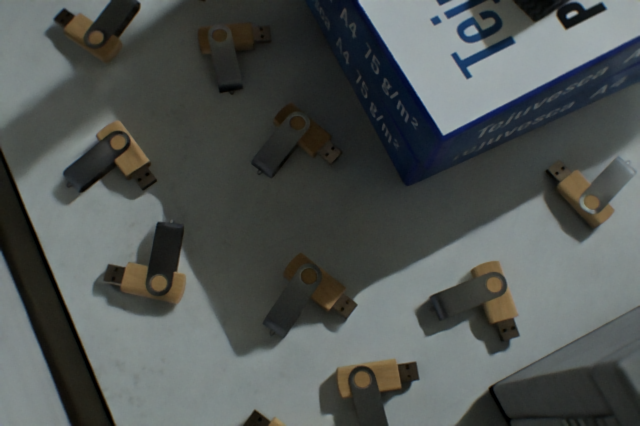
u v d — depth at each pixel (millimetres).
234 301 490
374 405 464
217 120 525
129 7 535
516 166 523
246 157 518
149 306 487
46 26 541
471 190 517
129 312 486
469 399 478
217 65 525
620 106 539
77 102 525
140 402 470
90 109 524
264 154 507
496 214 513
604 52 433
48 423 441
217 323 486
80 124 521
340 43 512
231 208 508
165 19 546
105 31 529
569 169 524
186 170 514
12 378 416
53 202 505
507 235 509
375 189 515
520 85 425
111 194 508
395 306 493
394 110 461
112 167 512
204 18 547
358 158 521
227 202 509
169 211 506
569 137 531
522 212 514
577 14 440
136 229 501
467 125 418
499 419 475
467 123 418
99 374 474
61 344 557
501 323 484
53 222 501
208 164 516
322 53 542
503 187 519
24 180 508
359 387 467
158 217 504
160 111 526
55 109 523
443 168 511
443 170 516
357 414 462
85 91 528
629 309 498
